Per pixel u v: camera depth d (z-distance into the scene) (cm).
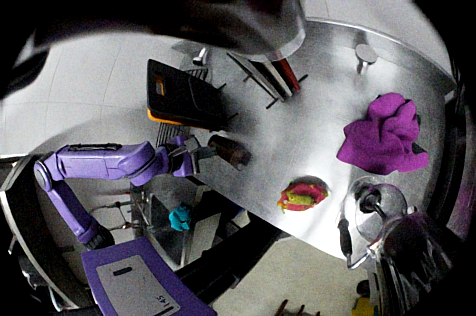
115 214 85.1
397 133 21.3
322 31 24.7
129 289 20.7
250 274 147.4
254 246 77.0
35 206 24.1
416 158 18.0
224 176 52.7
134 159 22.1
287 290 120.8
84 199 62.2
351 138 27.1
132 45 43.3
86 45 25.1
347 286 84.4
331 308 88.4
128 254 30.3
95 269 19.8
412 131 17.6
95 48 29.8
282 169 40.9
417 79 13.4
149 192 90.9
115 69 43.6
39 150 23.7
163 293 24.1
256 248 75.7
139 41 44.7
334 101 31.3
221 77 51.8
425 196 15.7
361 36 18.0
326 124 33.3
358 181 28.5
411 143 16.5
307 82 34.8
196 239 78.6
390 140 20.9
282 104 39.7
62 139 34.2
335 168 32.6
